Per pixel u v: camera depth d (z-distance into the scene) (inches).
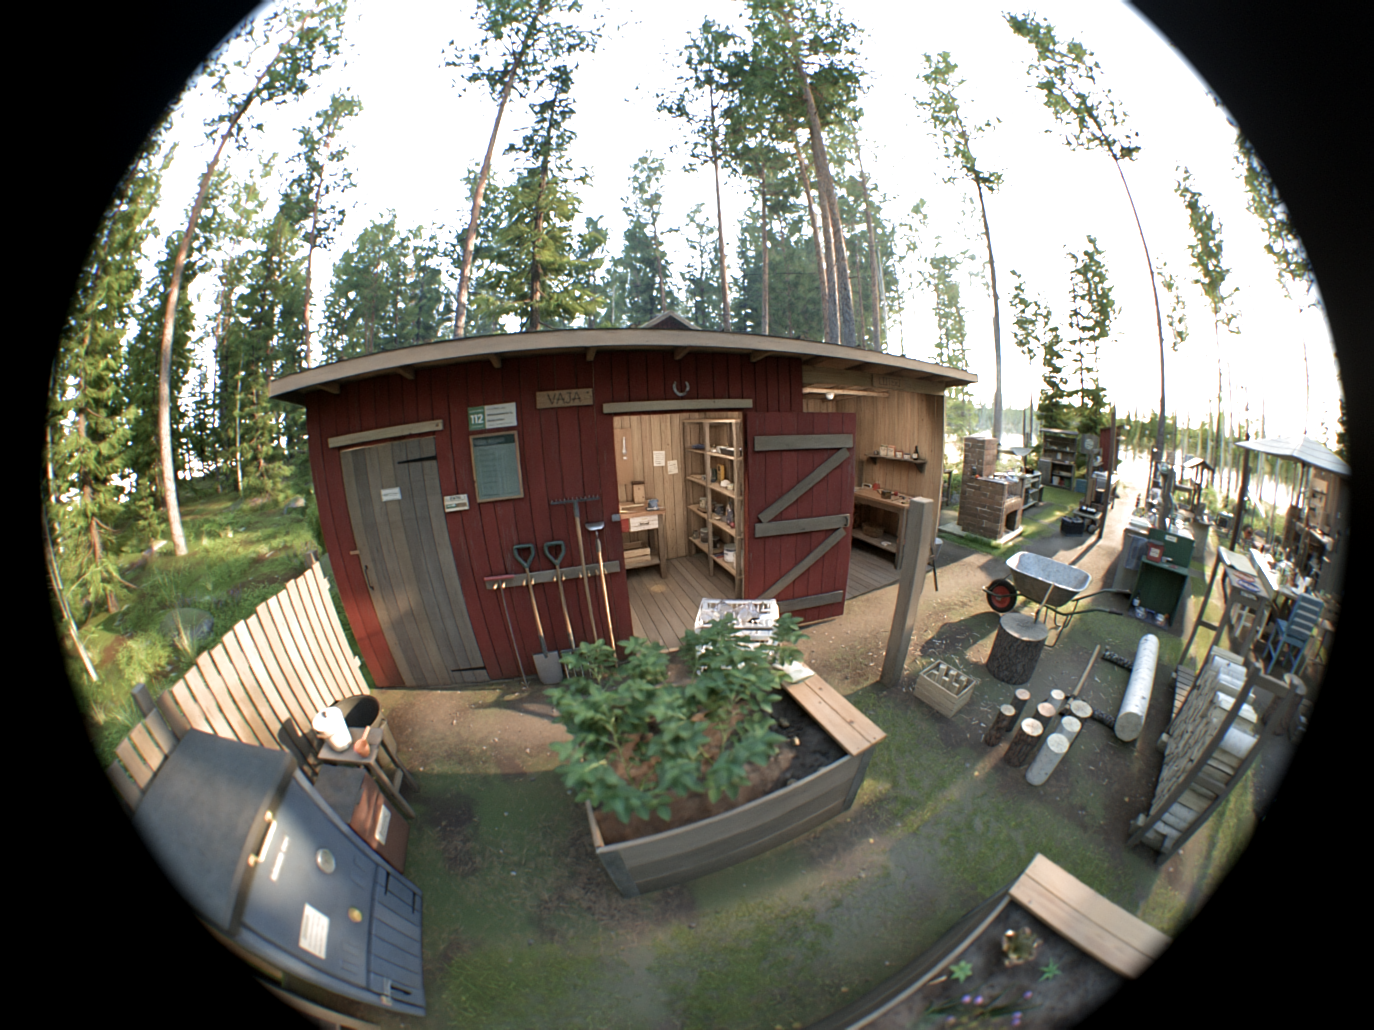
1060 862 20.41
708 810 42.40
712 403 105.83
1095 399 282.47
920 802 50.29
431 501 82.66
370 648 79.26
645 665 53.90
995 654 82.32
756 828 42.88
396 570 80.89
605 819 39.12
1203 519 83.27
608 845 36.18
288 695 40.13
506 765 65.91
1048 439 327.43
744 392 110.19
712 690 51.19
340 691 62.03
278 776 14.82
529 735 77.13
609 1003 15.95
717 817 38.96
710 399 106.63
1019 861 26.40
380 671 81.11
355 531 74.43
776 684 58.63
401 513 79.80
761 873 42.37
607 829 38.00
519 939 24.90
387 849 29.72
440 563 85.92
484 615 93.38
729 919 33.29
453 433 82.20
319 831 16.11
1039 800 37.05
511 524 92.11
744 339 91.52
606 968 22.73
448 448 82.33
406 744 63.70
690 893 38.99
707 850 40.17
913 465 173.13
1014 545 174.15
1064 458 309.74
